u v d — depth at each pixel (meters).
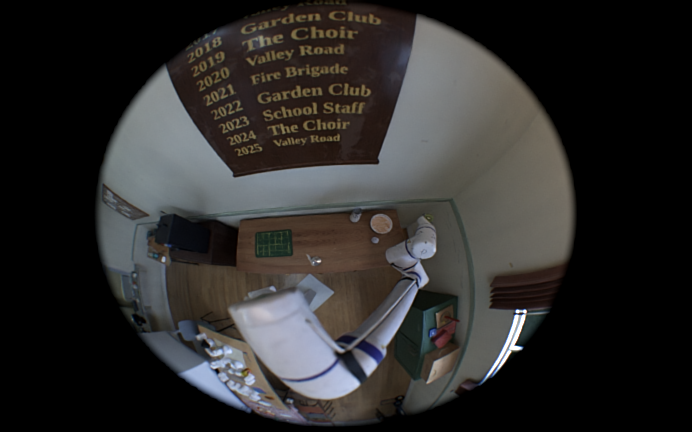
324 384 0.060
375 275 1.605
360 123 0.351
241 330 0.097
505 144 0.297
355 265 0.893
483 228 0.657
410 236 1.779
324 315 1.370
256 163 0.468
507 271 0.372
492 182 0.539
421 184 0.759
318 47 0.108
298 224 1.013
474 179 0.682
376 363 0.117
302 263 0.893
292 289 0.166
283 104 0.261
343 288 1.535
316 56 0.135
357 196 0.867
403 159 0.544
